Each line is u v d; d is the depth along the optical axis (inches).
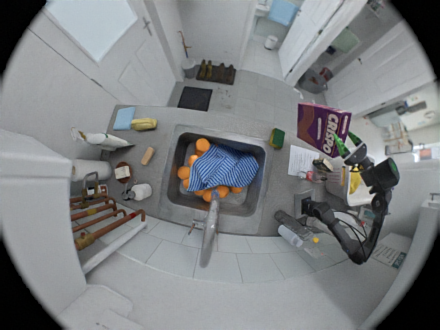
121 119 21.92
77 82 10.69
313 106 12.64
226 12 28.13
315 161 21.62
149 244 12.47
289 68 55.20
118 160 21.39
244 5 23.68
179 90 60.86
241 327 3.64
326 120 11.26
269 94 62.54
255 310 5.35
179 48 43.99
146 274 7.69
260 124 23.15
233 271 10.84
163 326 2.90
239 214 21.97
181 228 19.60
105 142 13.87
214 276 9.70
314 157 22.91
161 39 31.75
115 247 8.09
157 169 21.57
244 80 62.91
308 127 14.84
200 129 22.49
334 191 18.94
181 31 38.09
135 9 14.17
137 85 32.88
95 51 12.67
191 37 43.09
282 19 41.84
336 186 18.37
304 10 26.22
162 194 21.03
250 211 22.74
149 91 41.07
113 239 10.17
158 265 9.37
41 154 2.27
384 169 4.95
